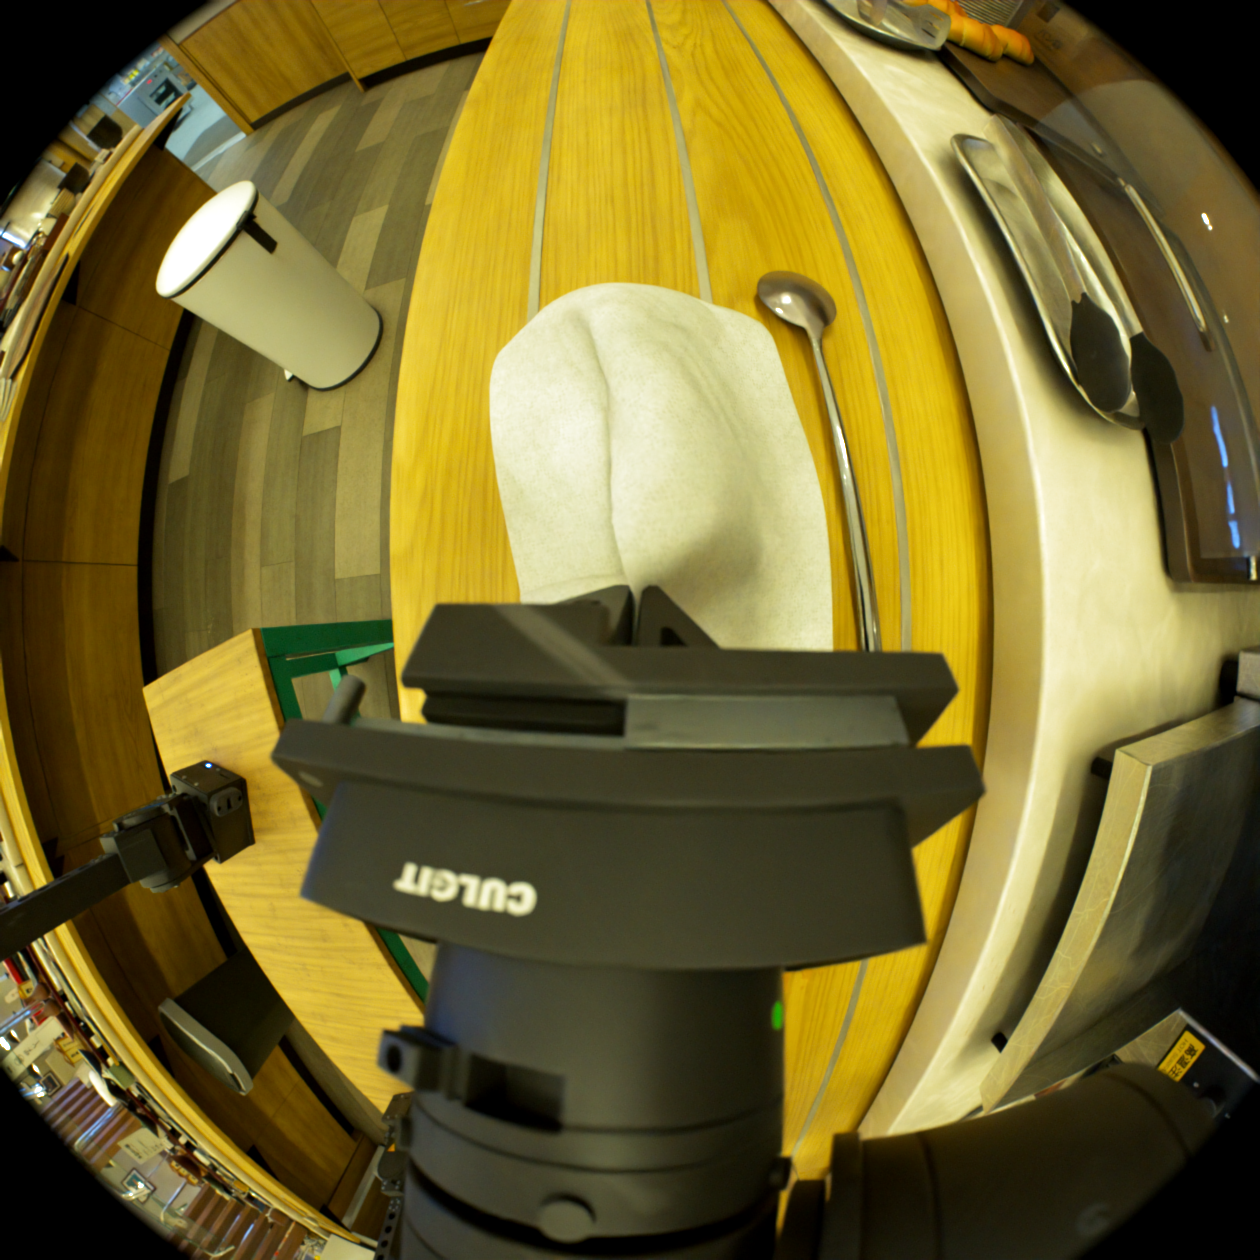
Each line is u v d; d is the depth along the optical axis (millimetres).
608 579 130
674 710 60
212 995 697
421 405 195
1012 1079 112
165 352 848
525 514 196
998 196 126
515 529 196
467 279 189
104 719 762
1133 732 147
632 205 184
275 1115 800
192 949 875
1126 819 106
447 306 191
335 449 987
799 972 211
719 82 170
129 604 894
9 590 402
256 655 391
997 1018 161
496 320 191
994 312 137
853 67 124
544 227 186
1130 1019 112
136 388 769
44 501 498
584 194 184
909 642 196
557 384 186
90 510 690
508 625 69
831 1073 218
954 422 189
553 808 51
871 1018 214
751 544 160
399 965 434
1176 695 145
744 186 181
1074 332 108
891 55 114
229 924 1120
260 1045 691
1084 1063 106
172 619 1035
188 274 374
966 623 196
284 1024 848
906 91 120
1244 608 137
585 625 68
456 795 52
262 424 985
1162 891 121
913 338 186
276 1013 822
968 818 203
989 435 167
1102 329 92
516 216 185
